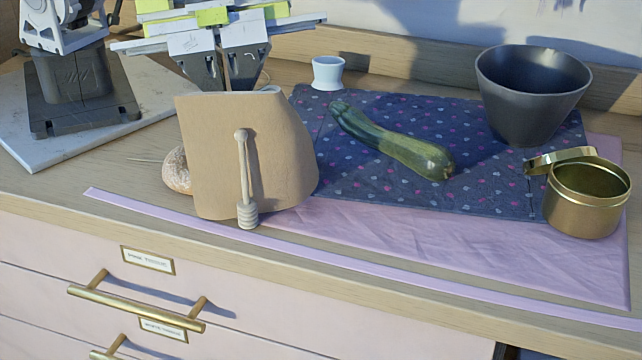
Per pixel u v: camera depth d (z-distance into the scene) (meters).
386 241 0.613
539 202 0.658
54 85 0.775
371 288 0.567
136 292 0.731
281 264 0.589
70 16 0.728
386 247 0.606
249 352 0.722
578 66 0.730
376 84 0.878
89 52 0.769
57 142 0.736
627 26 0.767
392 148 0.701
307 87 0.861
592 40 0.791
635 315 0.538
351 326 0.637
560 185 0.600
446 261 0.591
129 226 0.634
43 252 0.750
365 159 0.721
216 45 0.595
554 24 0.796
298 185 0.639
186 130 0.571
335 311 0.632
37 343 0.885
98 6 0.762
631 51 0.782
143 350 0.798
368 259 0.593
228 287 0.668
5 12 0.979
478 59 0.735
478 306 0.546
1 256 0.787
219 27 0.567
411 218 0.642
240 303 0.677
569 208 0.601
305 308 0.645
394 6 0.853
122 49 0.593
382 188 0.677
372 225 0.633
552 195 0.615
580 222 0.602
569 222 0.608
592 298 0.553
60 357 0.885
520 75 0.776
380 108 0.816
